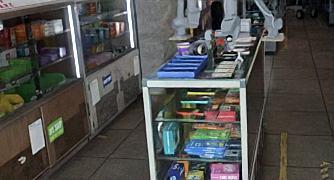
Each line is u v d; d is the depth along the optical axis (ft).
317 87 16.140
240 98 6.337
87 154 11.315
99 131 12.826
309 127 12.300
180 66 7.120
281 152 10.772
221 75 6.538
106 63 13.132
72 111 10.999
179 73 6.572
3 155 8.409
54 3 10.090
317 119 12.885
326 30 29.130
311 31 29.067
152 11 15.464
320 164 10.030
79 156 11.219
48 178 10.097
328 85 16.318
